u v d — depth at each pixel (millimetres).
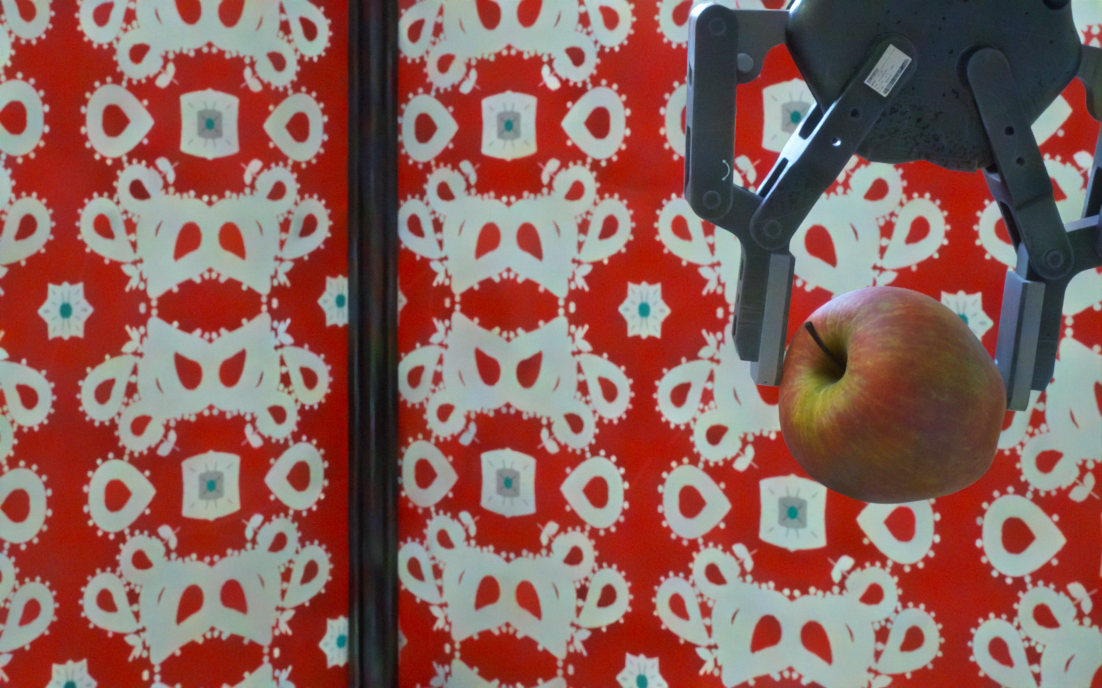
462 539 1260
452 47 1251
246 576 1238
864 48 668
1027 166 668
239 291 1228
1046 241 677
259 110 1233
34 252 1132
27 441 1134
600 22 1182
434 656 1277
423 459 1277
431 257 1267
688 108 684
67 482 1152
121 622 1179
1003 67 661
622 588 1187
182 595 1207
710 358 1144
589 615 1202
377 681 1284
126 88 1169
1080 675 1015
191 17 1197
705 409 1147
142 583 1188
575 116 1196
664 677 1171
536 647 1227
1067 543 1018
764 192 693
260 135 1234
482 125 1238
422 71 1266
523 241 1222
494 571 1245
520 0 1217
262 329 1240
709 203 672
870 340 658
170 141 1190
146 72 1177
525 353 1224
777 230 674
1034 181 669
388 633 1290
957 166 675
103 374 1165
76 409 1154
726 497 1141
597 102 1185
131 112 1172
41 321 1137
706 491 1149
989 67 661
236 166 1223
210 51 1207
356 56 1272
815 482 1105
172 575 1202
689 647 1159
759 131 1119
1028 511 1030
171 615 1203
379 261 1273
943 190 1053
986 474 1043
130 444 1179
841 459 662
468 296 1250
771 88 1114
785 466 1117
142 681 1190
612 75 1178
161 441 1194
